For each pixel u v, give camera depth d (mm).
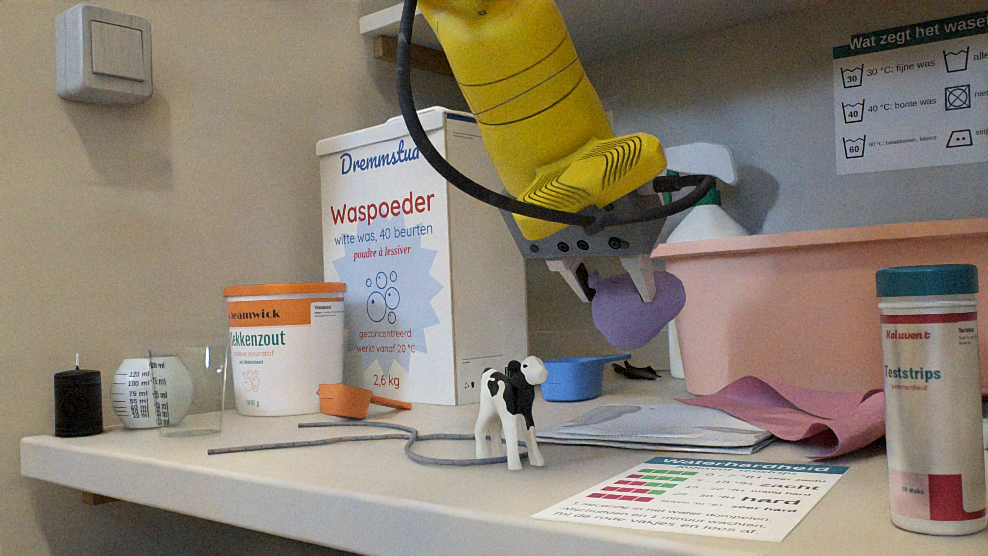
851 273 651
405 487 454
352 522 448
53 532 744
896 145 922
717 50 1052
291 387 780
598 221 483
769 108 1012
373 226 882
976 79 873
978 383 327
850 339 656
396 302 860
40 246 748
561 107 502
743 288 703
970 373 324
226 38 898
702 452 519
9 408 722
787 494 399
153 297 825
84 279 776
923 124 905
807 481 424
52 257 755
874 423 477
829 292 662
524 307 882
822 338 668
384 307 872
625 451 533
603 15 978
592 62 1165
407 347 849
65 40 752
